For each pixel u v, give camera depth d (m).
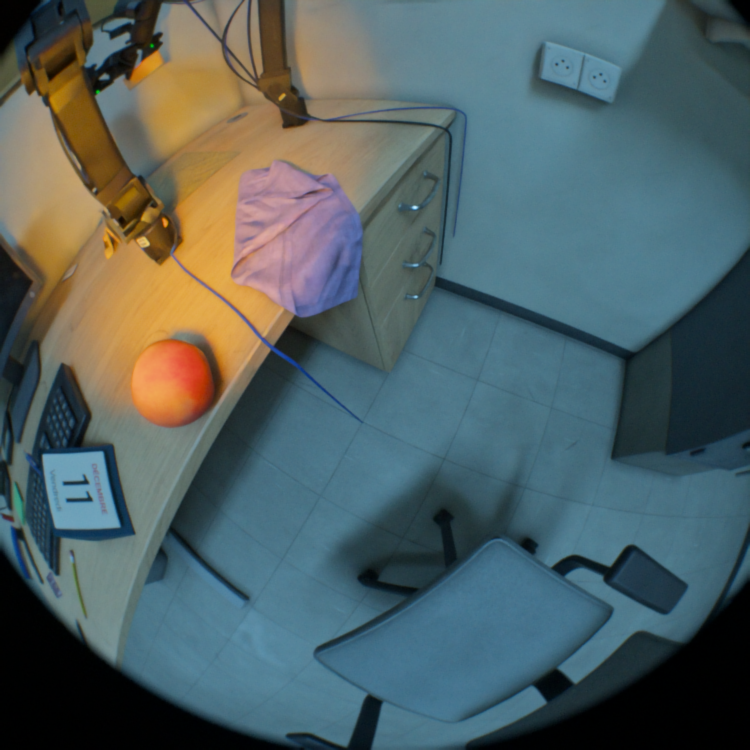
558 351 0.954
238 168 0.458
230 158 0.491
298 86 0.637
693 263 0.444
